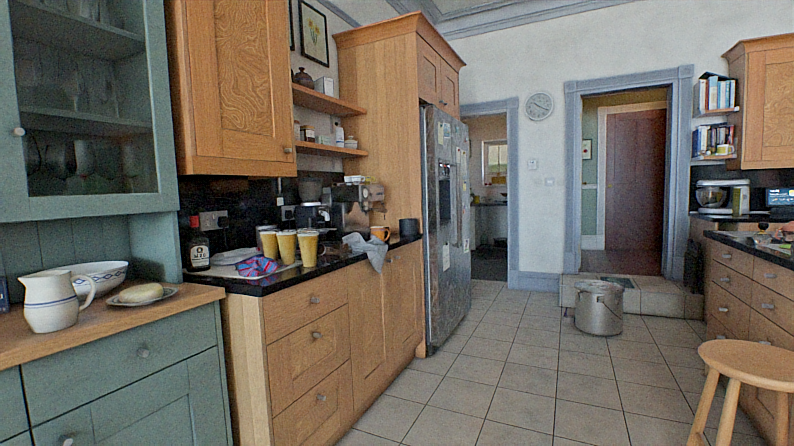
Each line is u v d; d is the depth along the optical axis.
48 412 0.783
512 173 4.015
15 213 0.844
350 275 1.660
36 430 0.763
